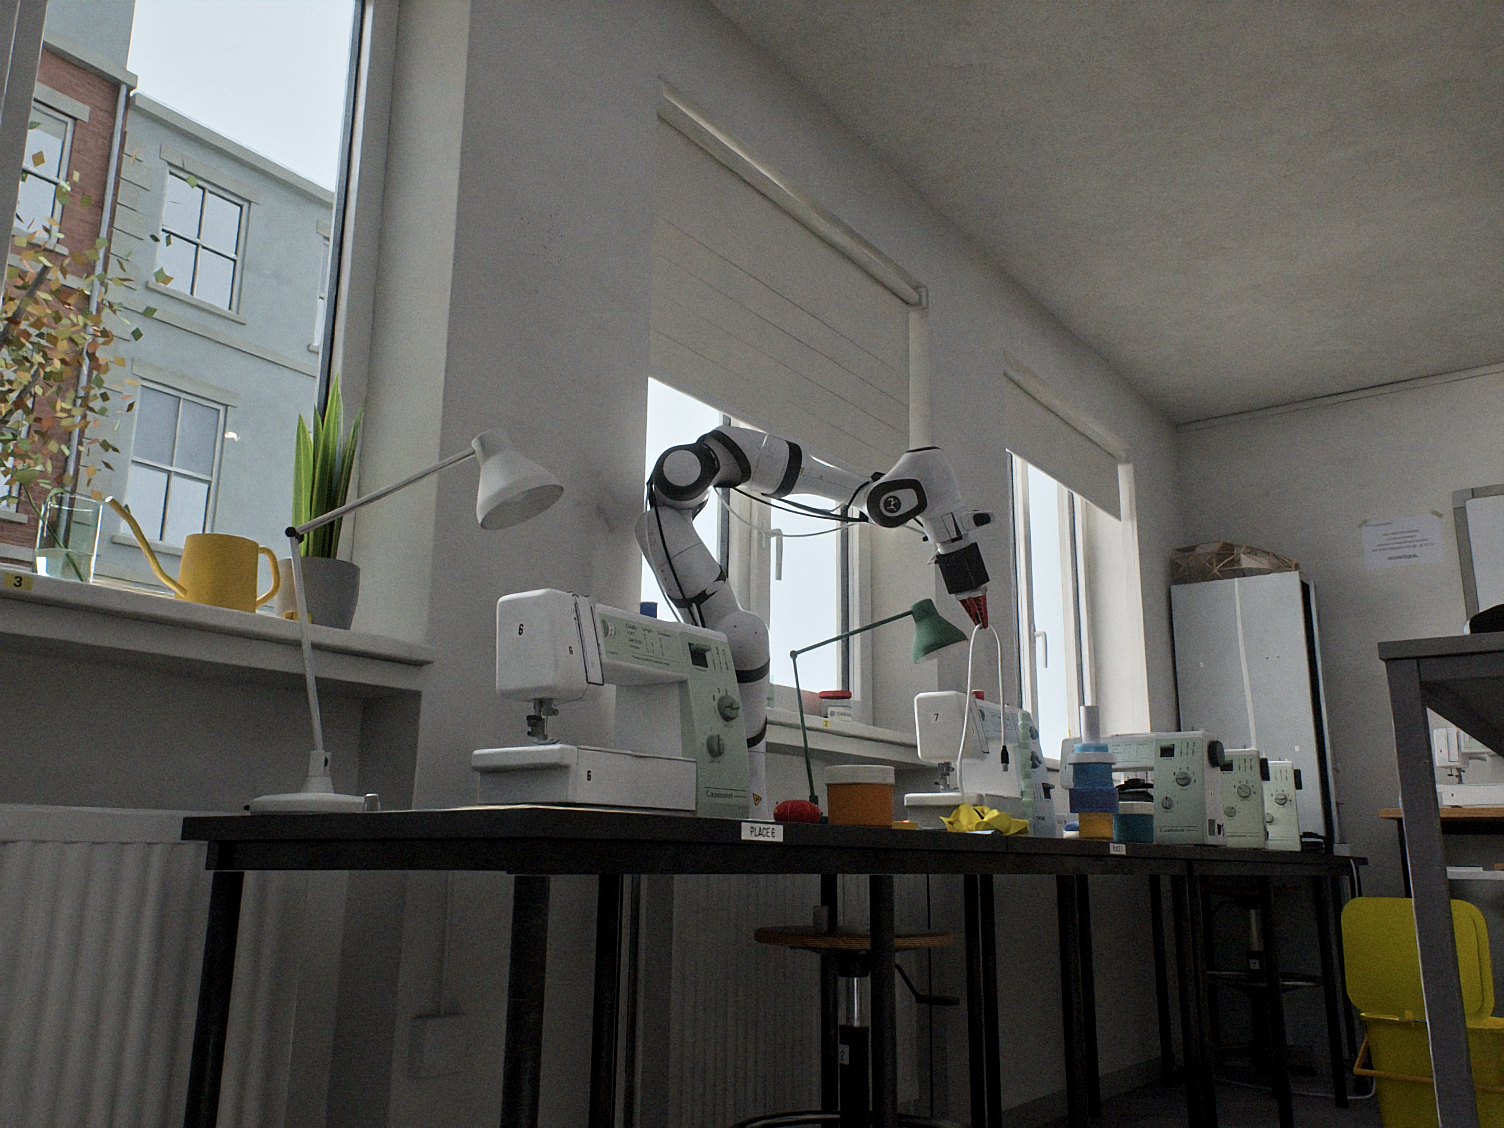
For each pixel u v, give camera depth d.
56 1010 1.437
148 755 1.678
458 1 2.196
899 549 3.436
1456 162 3.415
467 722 1.955
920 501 2.274
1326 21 2.853
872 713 3.380
